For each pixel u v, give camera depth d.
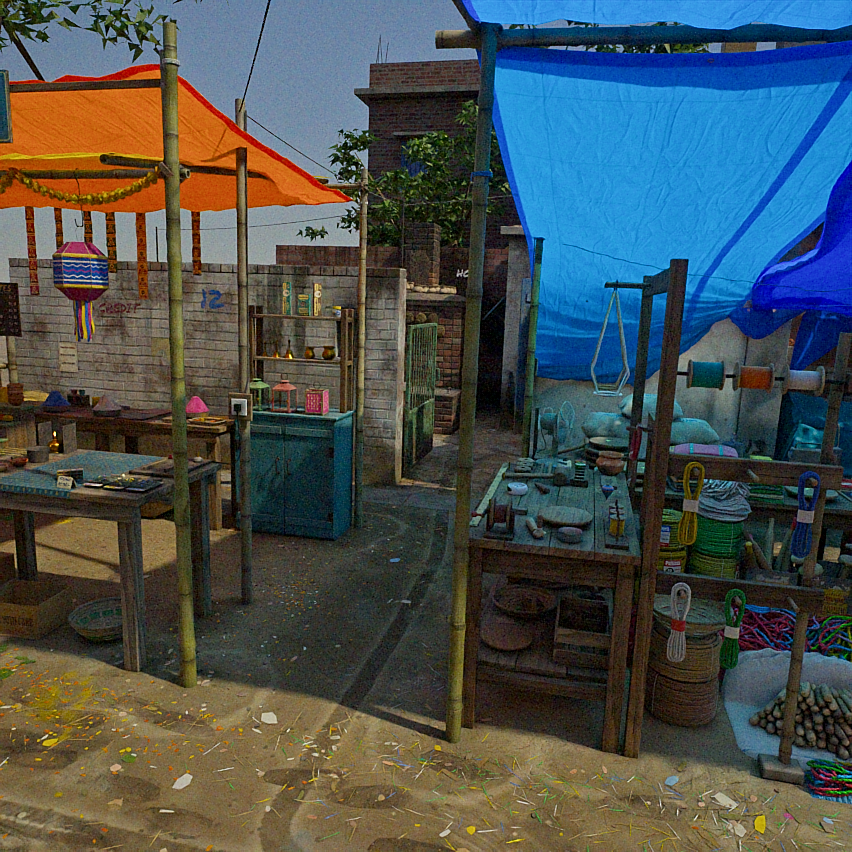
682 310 2.289
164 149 2.568
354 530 5.037
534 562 2.581
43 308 6.802
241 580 3.763
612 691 2.578
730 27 2.044
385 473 6.279
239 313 3.483
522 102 2.637
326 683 3.025
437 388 9.350
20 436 3.642
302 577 4.160
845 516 3.539
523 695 2.988
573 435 5.836
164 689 2.935
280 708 2.830
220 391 6.515
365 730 2.705
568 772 2.504
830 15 1.884
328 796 2.338
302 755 2.544
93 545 4.556
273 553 4.530
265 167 3.712
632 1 1.913
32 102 2.886
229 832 2.168
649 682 2.880
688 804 2.364
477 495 6.073
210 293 6.366
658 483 2.402
